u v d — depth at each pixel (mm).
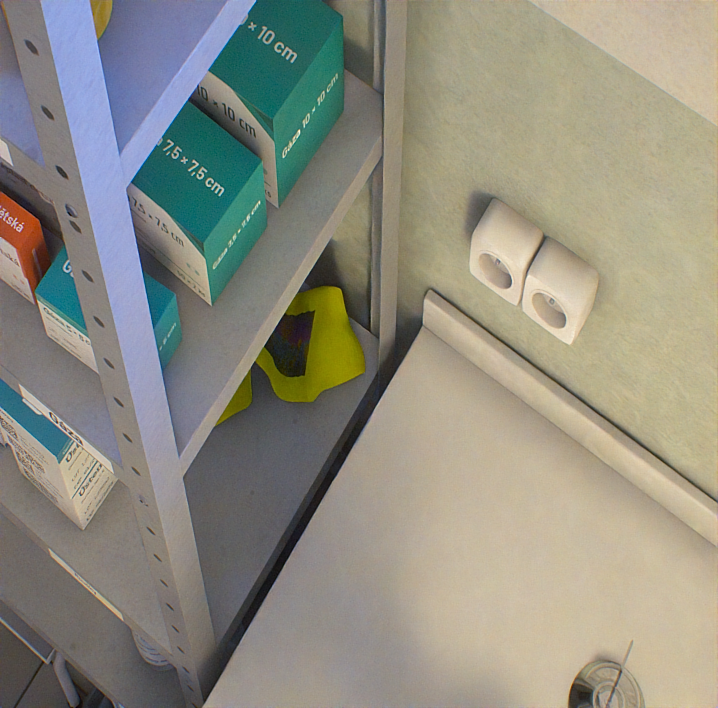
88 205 926
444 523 1603
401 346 1803
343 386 1715
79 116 872
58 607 2027
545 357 1600
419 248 1625
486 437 1643
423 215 1576
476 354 1659
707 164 1230
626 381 1526
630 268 1395
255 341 1310
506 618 1561
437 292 1661
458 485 1621
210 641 1550
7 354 1301
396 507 1611
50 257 1339
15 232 1261
